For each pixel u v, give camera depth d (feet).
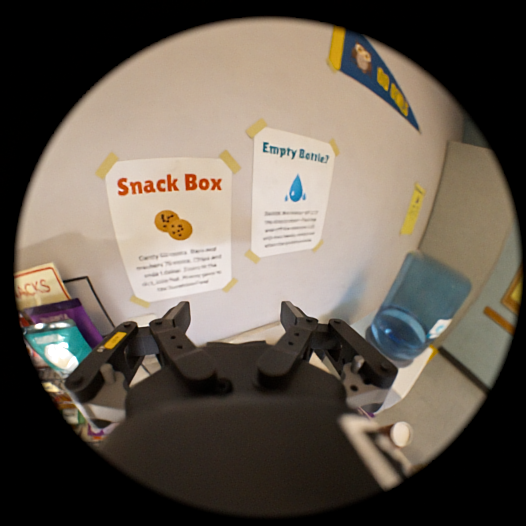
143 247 0.860
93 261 0.730
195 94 0.587
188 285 1.127
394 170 1.598
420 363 1.437
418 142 1.588
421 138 1.582
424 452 1.821
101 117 0.423
